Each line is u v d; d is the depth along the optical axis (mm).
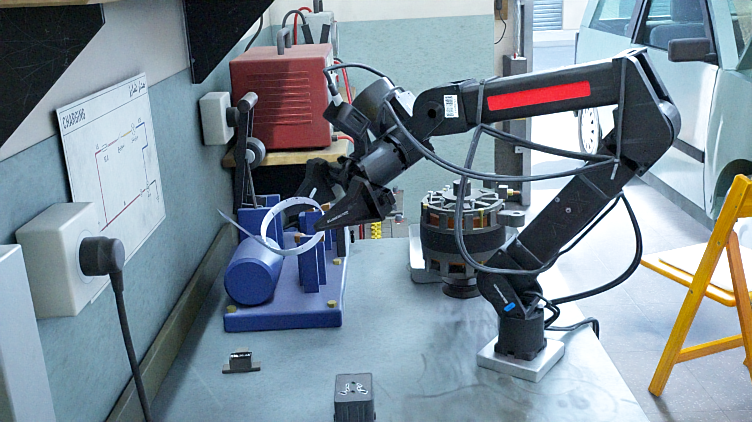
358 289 1266
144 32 1060
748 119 2978
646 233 3985
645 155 816
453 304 1192
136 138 978
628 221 4181
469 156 888
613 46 4646
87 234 702
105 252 683
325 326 1131
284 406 932
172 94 1179
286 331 1129
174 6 1226
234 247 1496
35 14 414
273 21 2343
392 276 1314
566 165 5411
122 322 715
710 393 2502
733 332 2898
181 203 1199
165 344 1022
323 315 1125
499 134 889
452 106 919
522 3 4200
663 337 2883
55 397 723
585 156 839
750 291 2220
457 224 866
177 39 1234
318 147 1531
